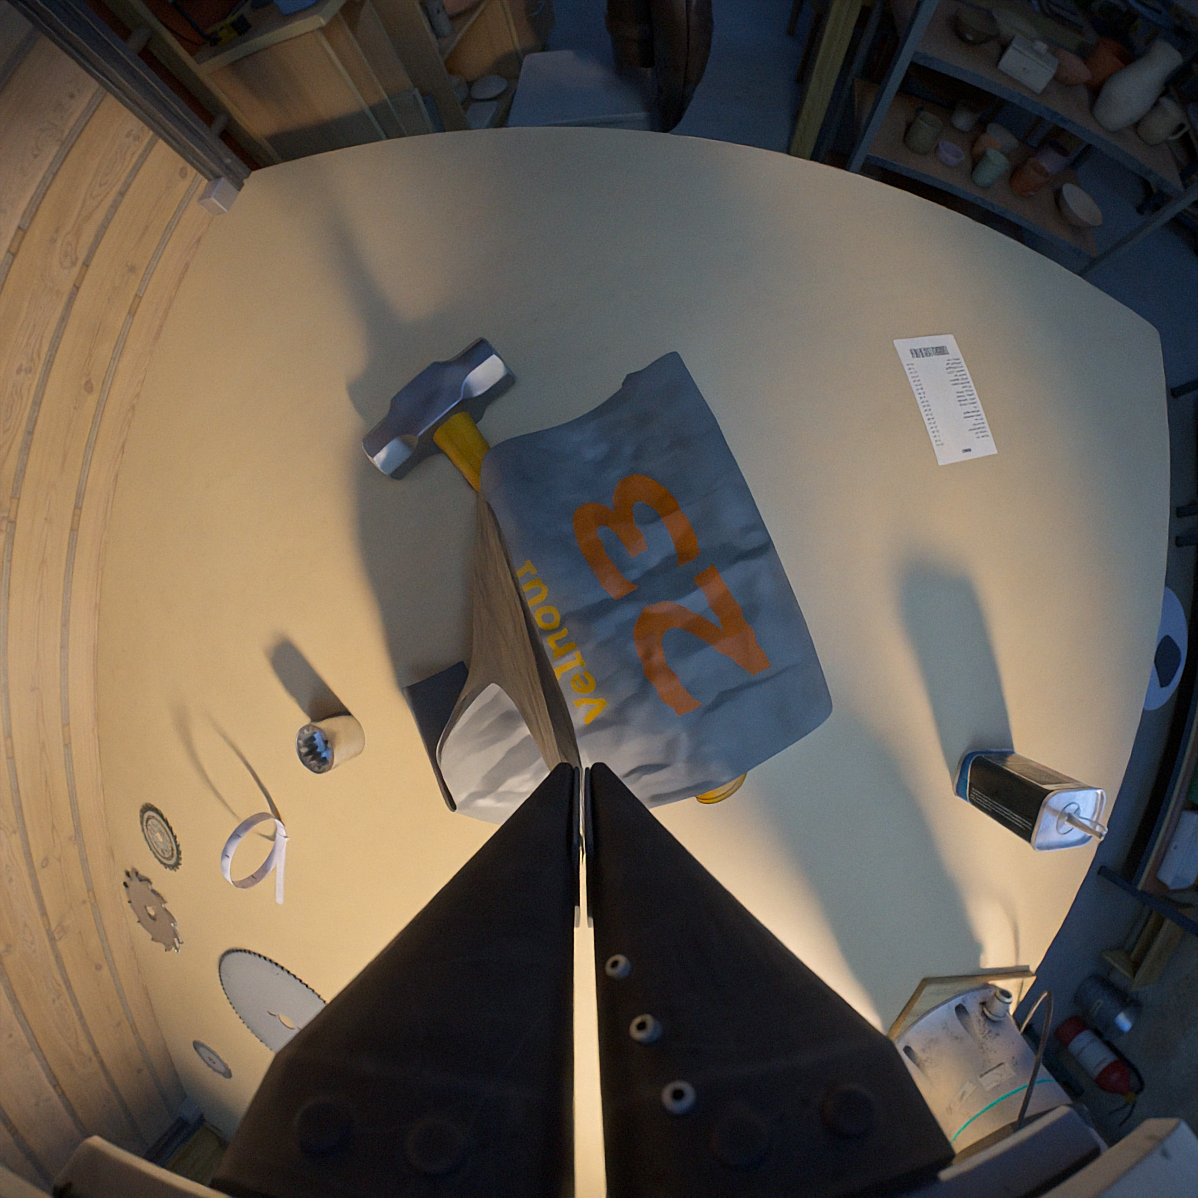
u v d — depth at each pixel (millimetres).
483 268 348
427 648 358
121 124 204
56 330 255
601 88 793
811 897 333
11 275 184
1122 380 289
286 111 617
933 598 321
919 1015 311
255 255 373
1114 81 295
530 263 344
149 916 412
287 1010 390
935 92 697
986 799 275
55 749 343
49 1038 239
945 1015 295
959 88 671
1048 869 309
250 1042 407
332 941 378
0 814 256
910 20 368
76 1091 245
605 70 790
